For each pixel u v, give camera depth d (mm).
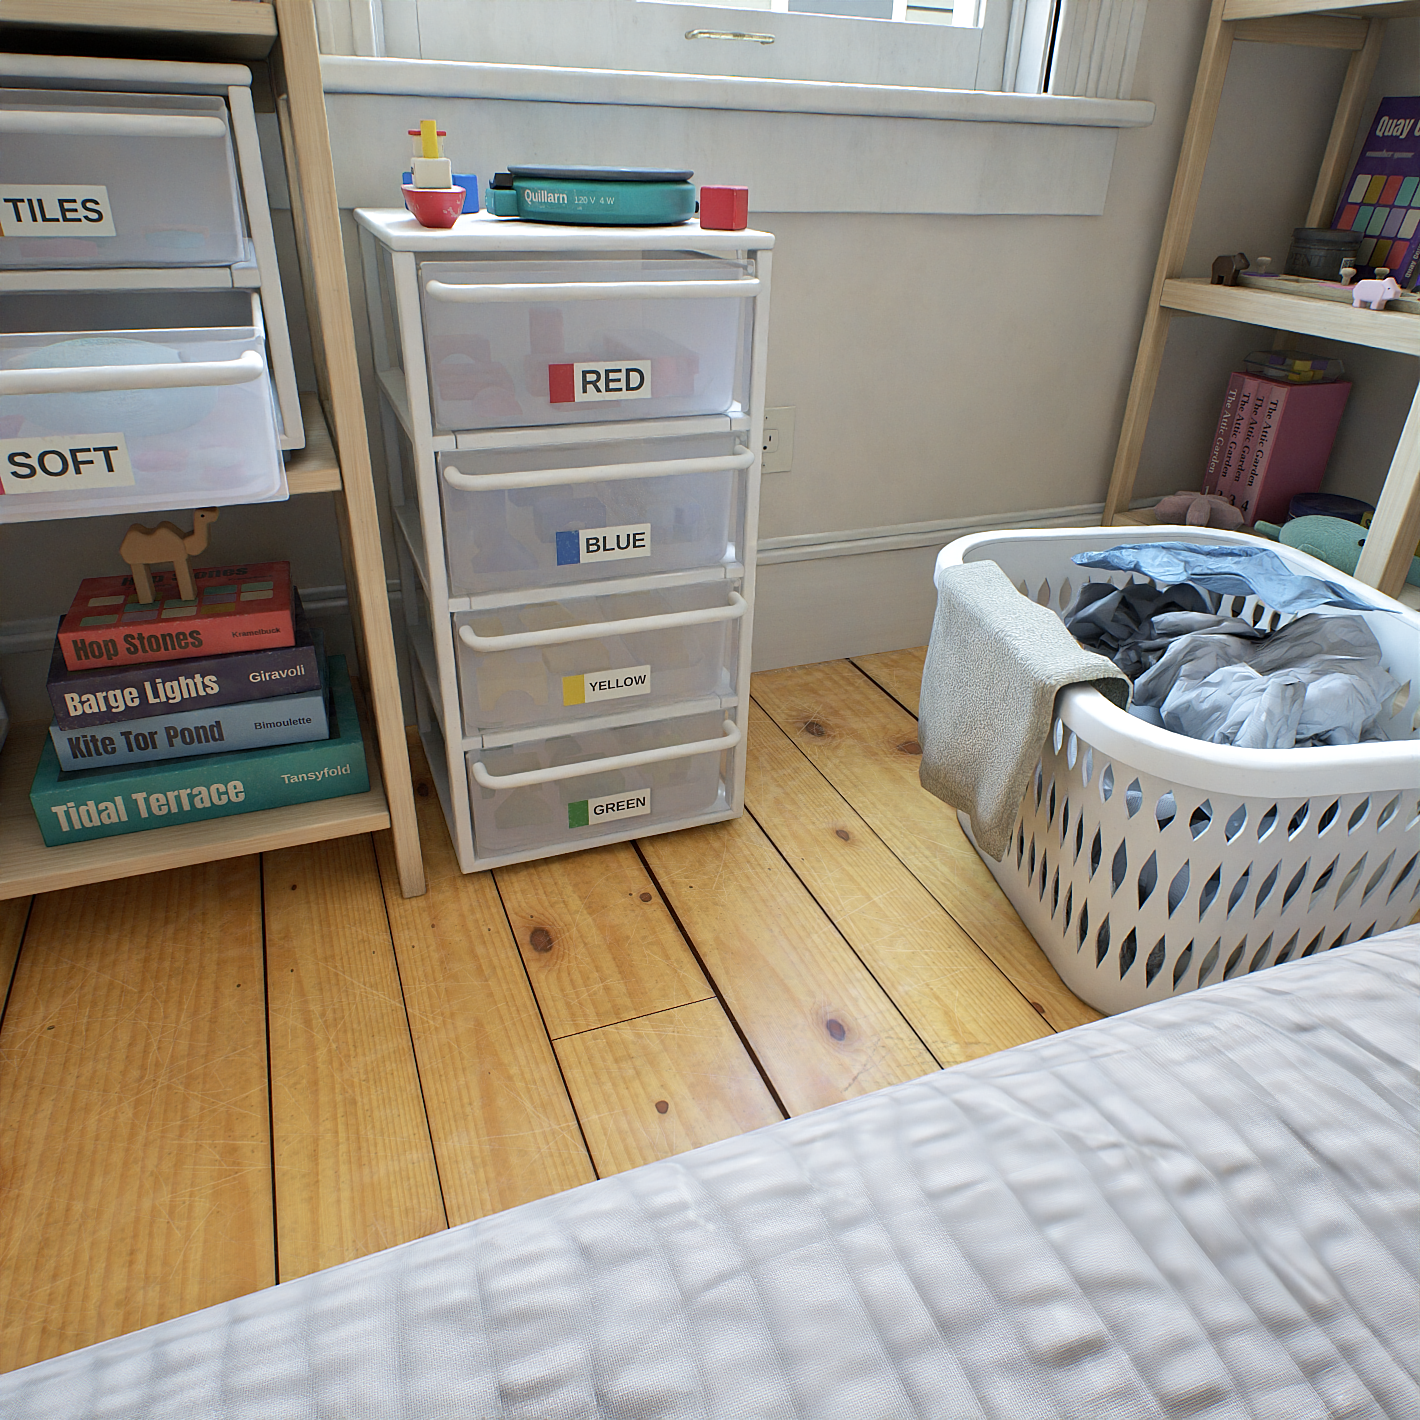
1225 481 1508
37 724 1079
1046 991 919
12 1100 784
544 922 981
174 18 646
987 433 1442
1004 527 1502
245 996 886
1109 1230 151
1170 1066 185
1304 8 1139
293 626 927
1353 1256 149
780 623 1437
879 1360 134
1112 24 1222
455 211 786
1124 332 1450
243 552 1147
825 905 1015
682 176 869
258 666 918
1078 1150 165
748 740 1291
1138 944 829
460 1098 799
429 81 970
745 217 870
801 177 1170
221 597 931
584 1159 754
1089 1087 181
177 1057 826
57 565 1084
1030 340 1399
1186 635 892
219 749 934
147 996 883
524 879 1037
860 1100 194
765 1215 156
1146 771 718
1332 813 875
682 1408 128
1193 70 1308
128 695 882
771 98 1089
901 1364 134
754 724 1327
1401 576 1067
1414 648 910
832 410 1337
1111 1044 196
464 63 978
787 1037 863
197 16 650
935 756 957
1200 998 213
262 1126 771
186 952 931
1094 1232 151
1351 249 1335
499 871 1047
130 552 889
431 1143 762
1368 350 1448
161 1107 783
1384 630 941
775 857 1081
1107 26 1224
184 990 890
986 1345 136
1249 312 1263
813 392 1315
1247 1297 143
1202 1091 177
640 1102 800
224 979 903
